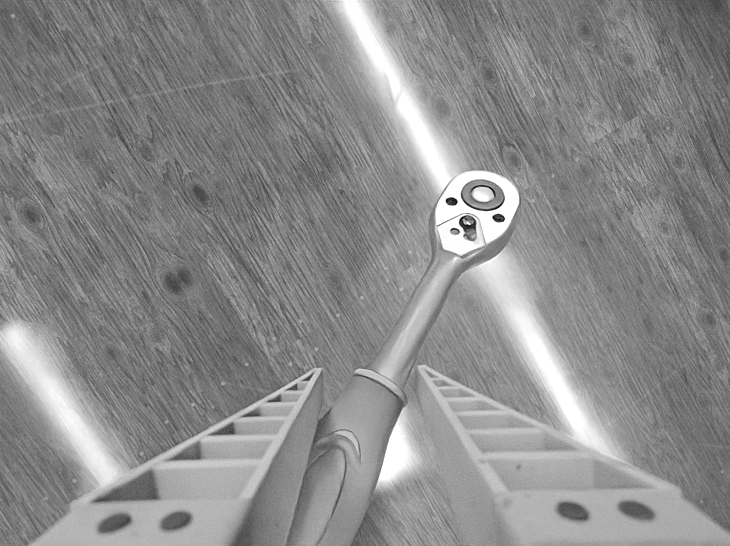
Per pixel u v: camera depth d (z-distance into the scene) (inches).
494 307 16.06
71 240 14.61
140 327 14.96
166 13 14.50
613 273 16.41
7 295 14.52
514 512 2.52
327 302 15.49
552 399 16.46
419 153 15.51
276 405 4.96
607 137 16.10
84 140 14.48
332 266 15.44
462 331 16.00
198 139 14.80
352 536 5.46
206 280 15.07
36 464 14.89
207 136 14.82
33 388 14.75
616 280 16.43
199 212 14.93
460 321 15.97
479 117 15.63
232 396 15.37
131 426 15.11
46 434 14.87
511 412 4.37
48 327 14.69
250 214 15.09
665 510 2.48
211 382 15.28
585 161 16.08
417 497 16.18
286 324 15.40
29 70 14.22
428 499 16.22
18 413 14.75
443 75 15.44
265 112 14.95
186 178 14.84
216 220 15.00
